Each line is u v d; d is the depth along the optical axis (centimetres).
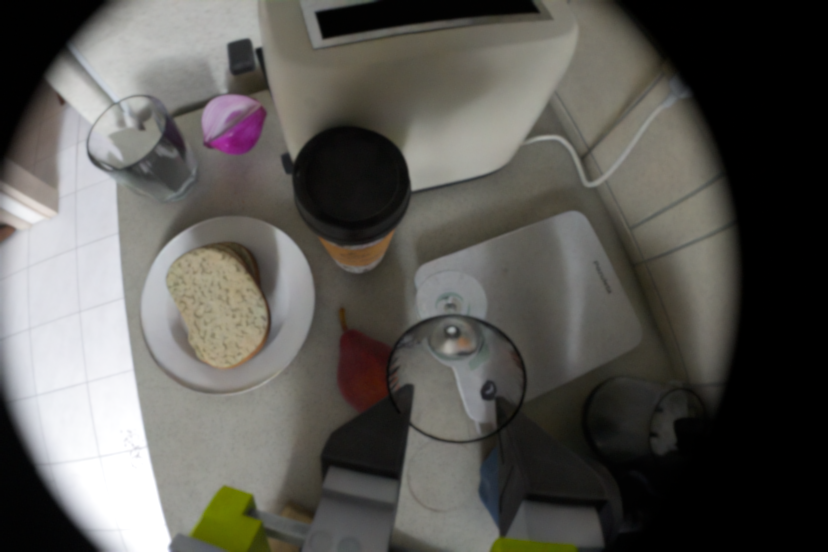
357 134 23.5
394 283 36.6
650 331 34.7
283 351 33.4
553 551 7.1
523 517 8.7
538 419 32.8
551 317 33.6
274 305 35.7
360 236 22.8
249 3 33.5
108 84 36.5
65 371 122.0
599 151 37.0
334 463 10.2
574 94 37.7
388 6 22.6
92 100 37.5
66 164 146.0
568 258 35.0
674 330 32.7
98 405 118.8
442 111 25.6
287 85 22.0
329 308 36.0
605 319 33.4
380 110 24.1
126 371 122.1
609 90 32.4
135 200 39.7
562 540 7.8
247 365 33.3
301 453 32.5
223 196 39.5
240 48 24.7
